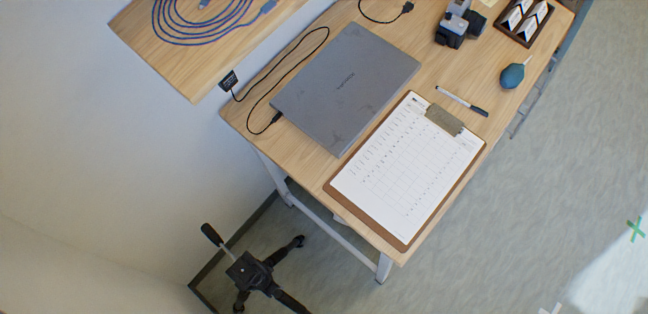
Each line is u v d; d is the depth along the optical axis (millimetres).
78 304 643
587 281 1427
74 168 735
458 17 970
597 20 1919
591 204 1548
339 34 1040
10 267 508
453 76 991
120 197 909
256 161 1363
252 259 963
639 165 1582
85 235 871
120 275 983
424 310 1472
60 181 719
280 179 1413
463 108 955
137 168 903
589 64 1812
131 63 712
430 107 949
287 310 1519
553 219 1547
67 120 657
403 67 986
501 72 945
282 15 575
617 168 1593
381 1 1102
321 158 938
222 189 1293
